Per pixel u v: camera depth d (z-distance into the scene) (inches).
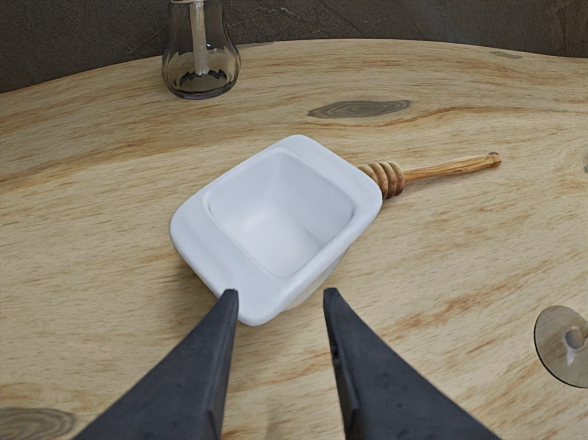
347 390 3.13
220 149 11.65
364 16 18.52
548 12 20.65
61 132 12.31
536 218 10.18
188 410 2.75
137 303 7.76
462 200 10.54
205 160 11.24
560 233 9.77
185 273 8.41
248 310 5.76
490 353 7.14
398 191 9.93
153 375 3.17
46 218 9.31
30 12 13.01
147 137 12.03
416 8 18.74
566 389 6.37
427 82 16.09
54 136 12.14
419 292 8.29
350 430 2.95
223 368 3.55
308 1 17.14
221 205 8.01
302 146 8.71
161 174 10.74
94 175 10.63
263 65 16.17
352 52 17.89
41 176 10.55
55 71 15.45
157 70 15.79
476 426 2.40
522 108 15.55
